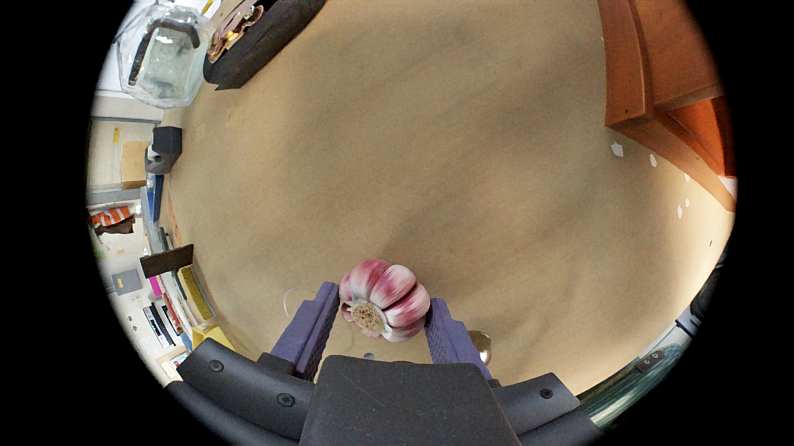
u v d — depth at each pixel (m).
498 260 0.116
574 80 0.099
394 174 0.129
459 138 0.119
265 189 0.158
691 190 0.067
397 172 0.129
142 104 0.555
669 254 0.076
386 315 0.092
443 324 0.090
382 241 0.133
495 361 0.117
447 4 0.115
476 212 0.119
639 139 0.081
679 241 0.072
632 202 0.091
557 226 0.107
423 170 0.125
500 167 0.114
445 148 0.121
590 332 0.097
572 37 0.096
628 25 0.055
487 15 0.110
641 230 0.088
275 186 0.154
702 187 0.059
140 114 0.580
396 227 0.130
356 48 0.132
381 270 0.109
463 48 0.115
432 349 0.084
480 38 0.112
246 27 0.121
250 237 0.169
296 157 0.147
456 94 0.118
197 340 0.223
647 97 0.054
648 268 0.084
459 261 0.122
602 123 0.096
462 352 0.068
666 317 0.066
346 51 0.134
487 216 0.117
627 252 0.092
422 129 0.124
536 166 0.109
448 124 0.120
